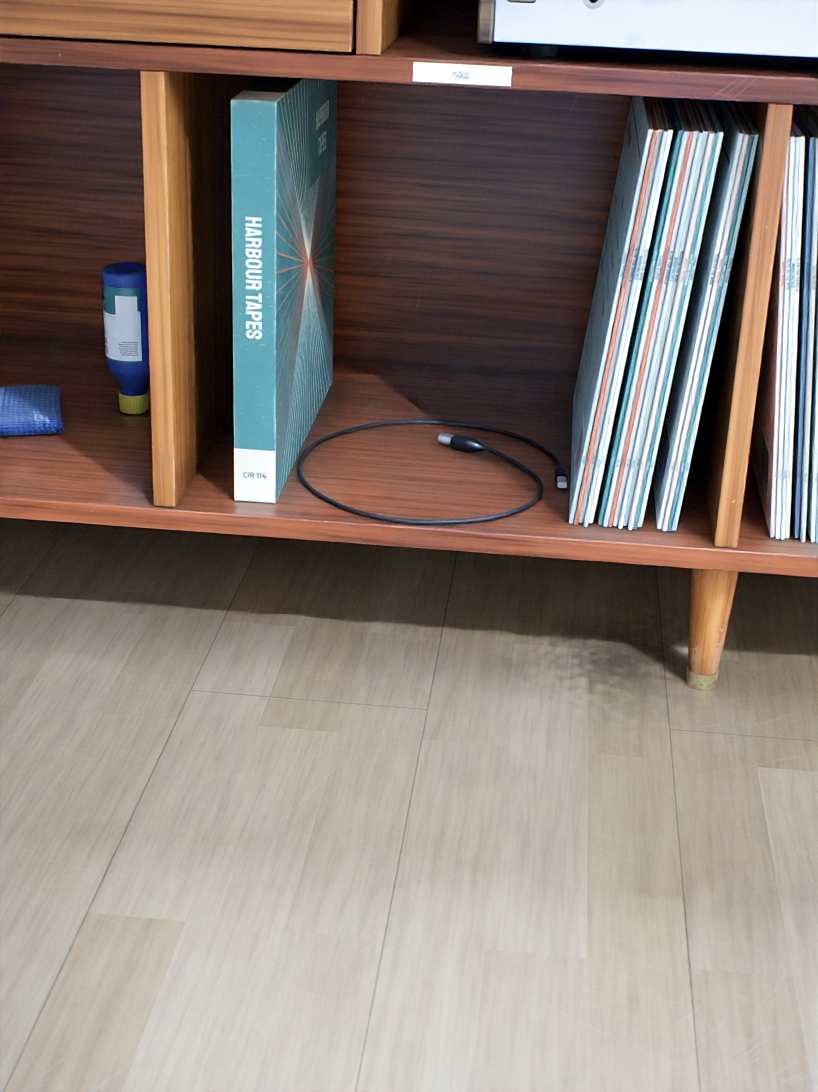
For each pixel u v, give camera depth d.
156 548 1.595
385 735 1.286
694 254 1.215
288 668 1.381
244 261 1.246
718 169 1.274
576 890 1.108
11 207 1.660
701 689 1.373
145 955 1.029
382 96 1.579
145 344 1.474
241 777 1.223
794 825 1.191
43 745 1.254
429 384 1.620
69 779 1.212
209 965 1.022
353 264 1.649
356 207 1.625
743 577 1.584
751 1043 0.975
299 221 1.340
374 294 1.660
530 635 1.454
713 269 1.218
